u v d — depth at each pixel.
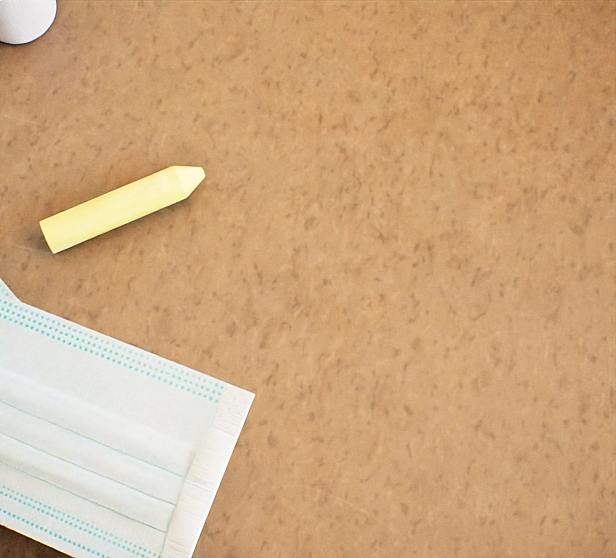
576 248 0.631
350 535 0.586
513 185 0.645
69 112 0.669
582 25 0.676
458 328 0.619
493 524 0.585
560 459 0.594
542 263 0.629
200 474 0.541
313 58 0.675
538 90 0.663
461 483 0.592
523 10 0.680
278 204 0.646
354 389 0.610
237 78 0.672
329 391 0.610
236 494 0.594
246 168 0.654
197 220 0.644
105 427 0.554
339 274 0.631
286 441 0.602
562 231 0.635
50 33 0.686
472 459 0.596
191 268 0.635
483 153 0.651
